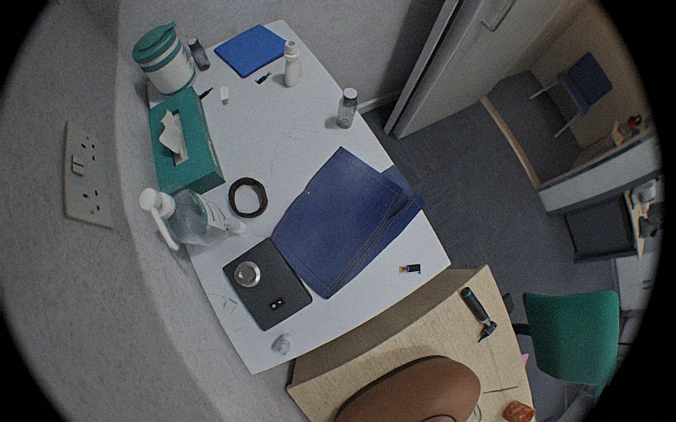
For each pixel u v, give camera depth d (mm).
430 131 1468
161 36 348
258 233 431
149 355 191
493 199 1372
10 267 63
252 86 511
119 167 309
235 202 443
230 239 426
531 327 601
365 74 1110
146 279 270
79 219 175
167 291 307
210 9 454
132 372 150
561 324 443
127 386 130
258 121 487
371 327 623
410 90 1004
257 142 475
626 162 563
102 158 253
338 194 444
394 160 1403
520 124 1549
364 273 420
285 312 362
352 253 415
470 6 509
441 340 488
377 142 484
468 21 558
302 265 409
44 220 123
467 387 326
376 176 461
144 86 531
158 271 310
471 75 982
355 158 470
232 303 382
